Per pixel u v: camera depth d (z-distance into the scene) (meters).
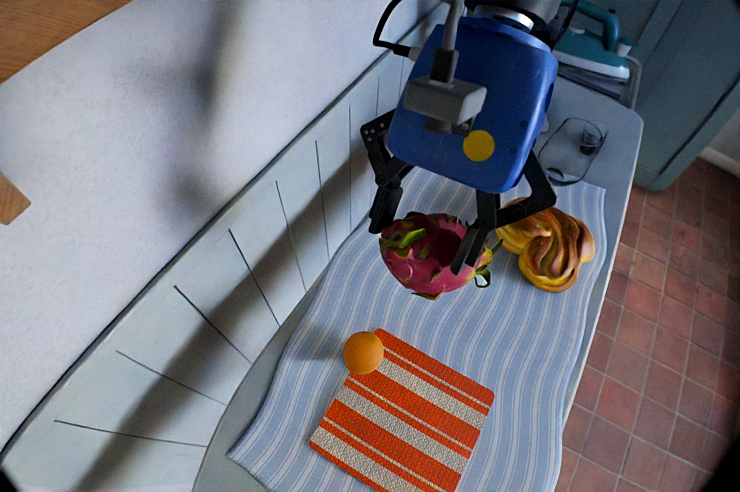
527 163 0.253
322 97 0.544
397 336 0.499
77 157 0.270
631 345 1.362
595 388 1.276
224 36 0.340
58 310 0.312
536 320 0.513
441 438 0.427
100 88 0.261
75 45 0.230
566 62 0.861
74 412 0.373
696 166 1.898
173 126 0.340
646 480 1.096
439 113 0.204
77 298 0.327
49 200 0.264
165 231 0.394
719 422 1.178
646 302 1.459
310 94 0.514
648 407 1.232
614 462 1.137
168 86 0.314
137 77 0.284
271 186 0.525
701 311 1.433
